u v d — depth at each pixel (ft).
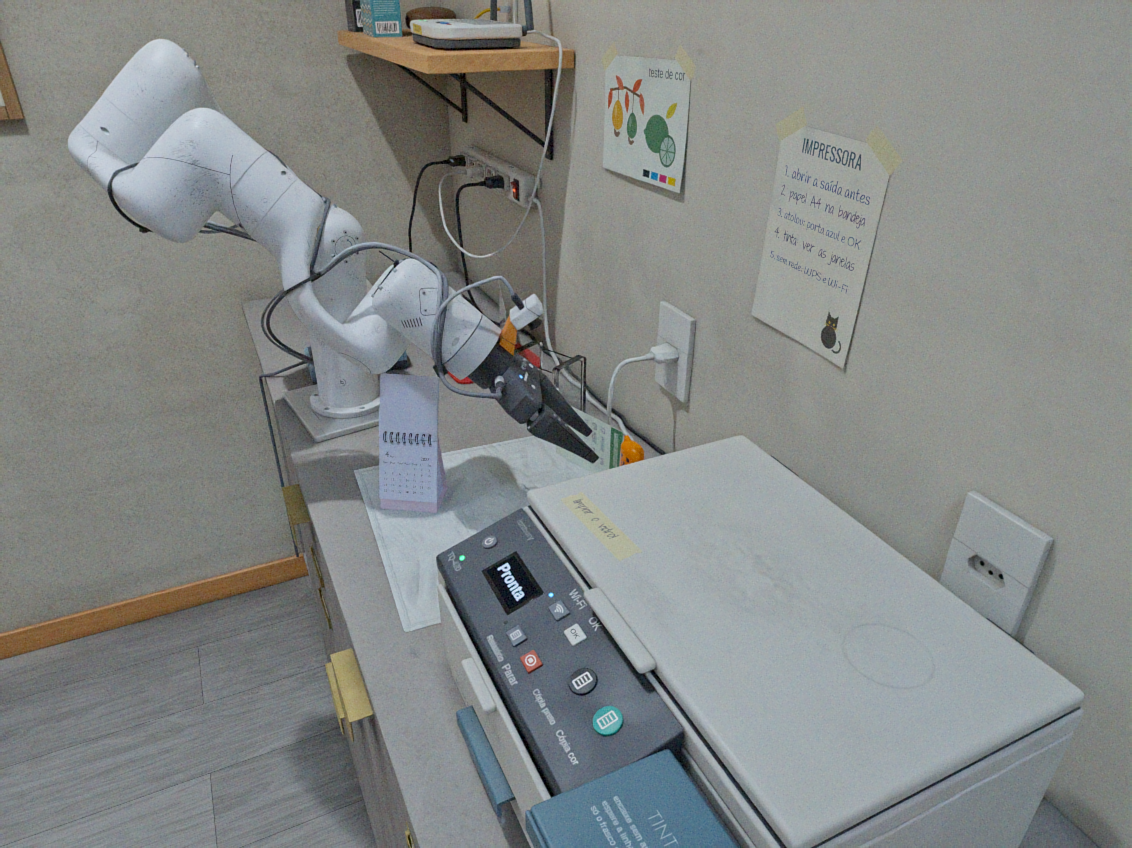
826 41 2.352
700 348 3.321
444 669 2.610
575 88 3.836
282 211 2.765
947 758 1.598
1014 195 1.920
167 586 6.373
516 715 1.898
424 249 6.024
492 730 2.059
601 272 3.999
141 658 6.028
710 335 3.233
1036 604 2.107
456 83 5.356
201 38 4.805
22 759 5.248
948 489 2.292
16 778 5.124
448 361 2.862
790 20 2.465
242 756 5.274
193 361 5.656
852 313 2.481
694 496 2.402
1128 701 1.930
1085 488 1.914
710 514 2.321
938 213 2.126
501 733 1.969
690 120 3.046
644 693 1.832
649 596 2.013
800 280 2.667
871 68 2.224
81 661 6.000
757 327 2.941
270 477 6.330
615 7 3.359
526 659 1.992
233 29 4.855
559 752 1.775
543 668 1.965
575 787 1.648
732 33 2.722
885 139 2.227
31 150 4.692
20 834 4.790
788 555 2.158
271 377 4.507
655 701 1.808
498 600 2.183
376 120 5.453
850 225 2.416
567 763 1.749
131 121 2.796
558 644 2.010
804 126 2.503
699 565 2.120
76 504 5.757
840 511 2.337
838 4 2.282
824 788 1.537
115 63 4.677
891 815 1.563
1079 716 1.778
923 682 1.770
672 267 3.385
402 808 2.382
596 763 1.730
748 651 1.850
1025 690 1.751
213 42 4.840
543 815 1.588
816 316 2.634
